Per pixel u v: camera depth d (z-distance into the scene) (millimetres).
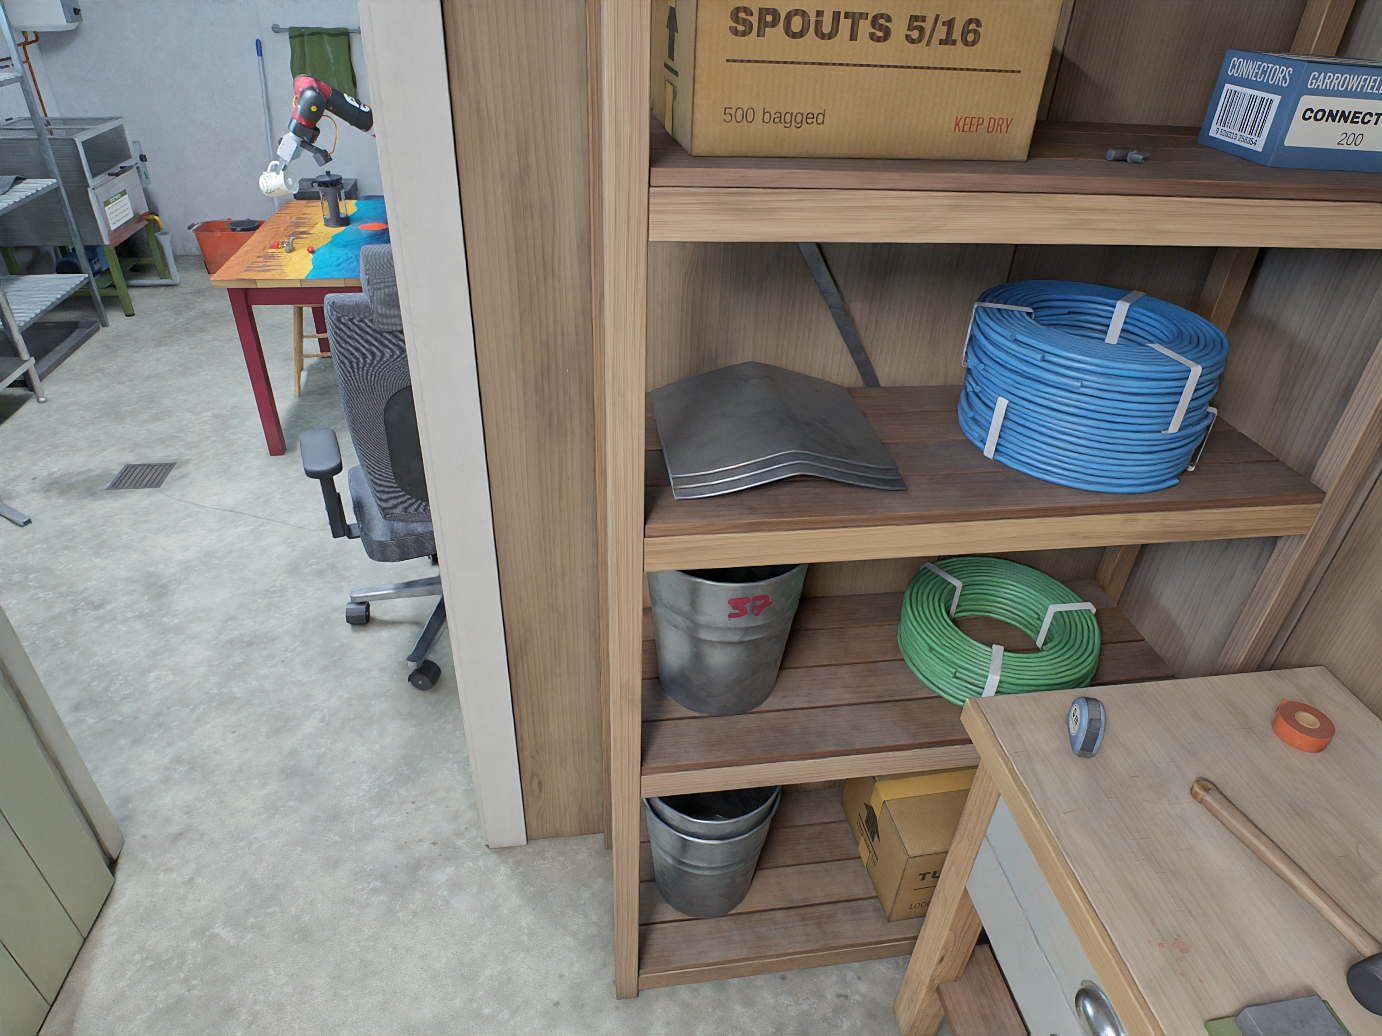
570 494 1536
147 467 3405
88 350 4317
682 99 932
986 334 1261
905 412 1425
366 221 3758
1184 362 1133
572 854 2038
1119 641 1677
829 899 1860
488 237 1266
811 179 892
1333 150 1046
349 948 1818
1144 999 907
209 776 2172
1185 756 1197
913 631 1544
